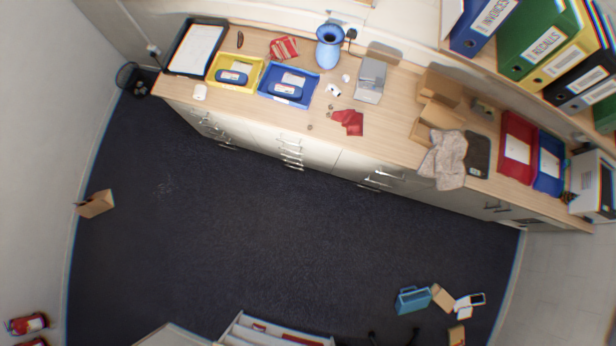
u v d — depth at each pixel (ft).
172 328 5.748
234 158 6.912
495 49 2.259
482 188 3.825
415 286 6.269
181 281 6.268
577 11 1.270
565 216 3.713
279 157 6.427
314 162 5.822
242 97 4.076
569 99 1.903
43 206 4.938
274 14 3.902
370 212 6.673
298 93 3.929
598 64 1.287
